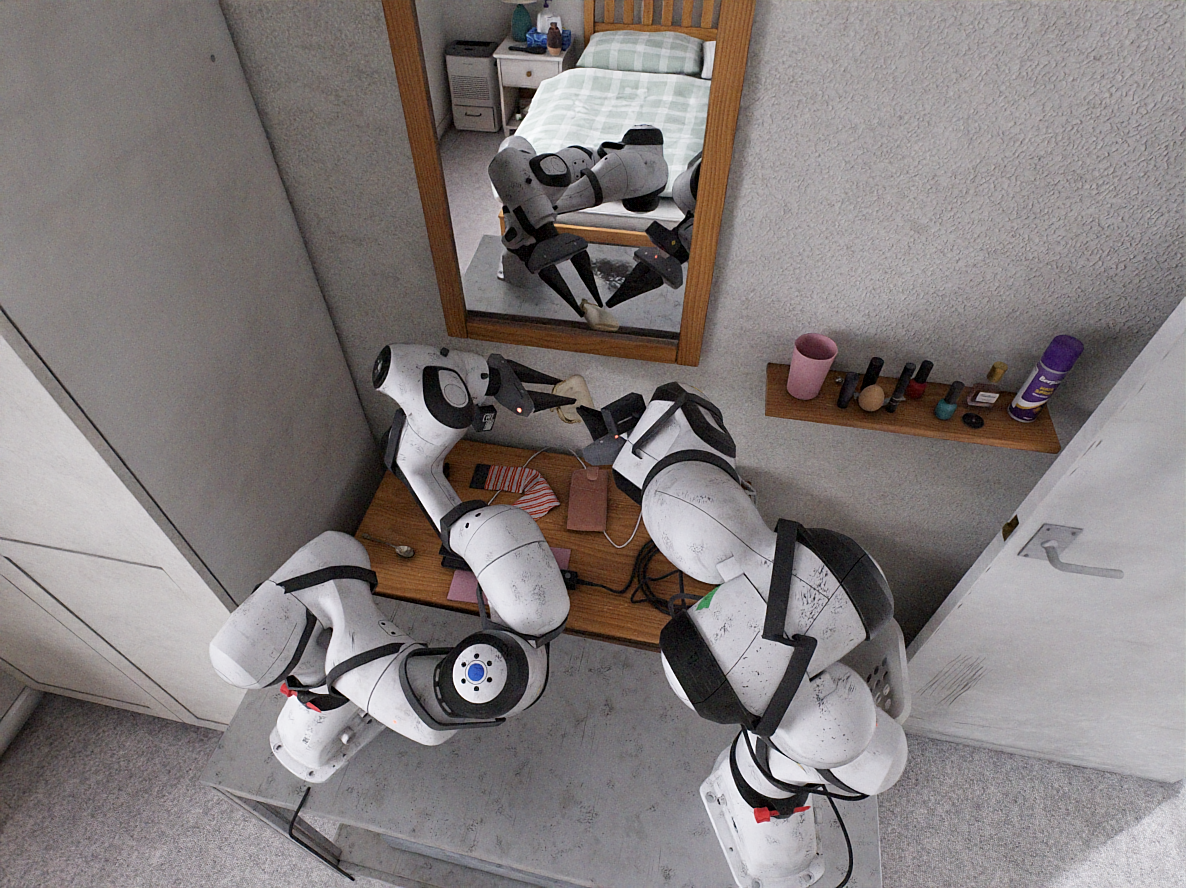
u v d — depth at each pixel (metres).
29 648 1.754
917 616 1.899
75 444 0.922
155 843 1.855
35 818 1.900
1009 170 0.996
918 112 0.964
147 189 0.944
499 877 1.663
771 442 1.510
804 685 0.617
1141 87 0.889
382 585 1.416
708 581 0.665
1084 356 1.196
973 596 1.442
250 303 1.198
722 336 1.323
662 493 0.718
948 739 1.975
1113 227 1.026
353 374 1.623
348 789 1.150
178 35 0.959
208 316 1.099
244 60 1.106
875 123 0.986
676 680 0.616
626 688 1.254
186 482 1.102
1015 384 1.268
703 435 0.799
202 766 1.984
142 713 2.087
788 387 1.280
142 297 0.962
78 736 2.045
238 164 1.118
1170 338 0.933
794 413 1.252
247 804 1.251
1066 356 1.111
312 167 1.228
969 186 1.024
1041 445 1.191
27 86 0.761
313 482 1.496
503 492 1.568
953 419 1.234
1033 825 1.848
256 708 1.242
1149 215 1.003
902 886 1.762
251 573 1.314
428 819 1.118
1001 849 1.812
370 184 1.230
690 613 0.638
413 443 1.049
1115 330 1.148
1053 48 0.877
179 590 1.250
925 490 1.524
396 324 1.474
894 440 1.432
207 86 1.027
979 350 1.230
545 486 1.562
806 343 1.250
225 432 1.180
